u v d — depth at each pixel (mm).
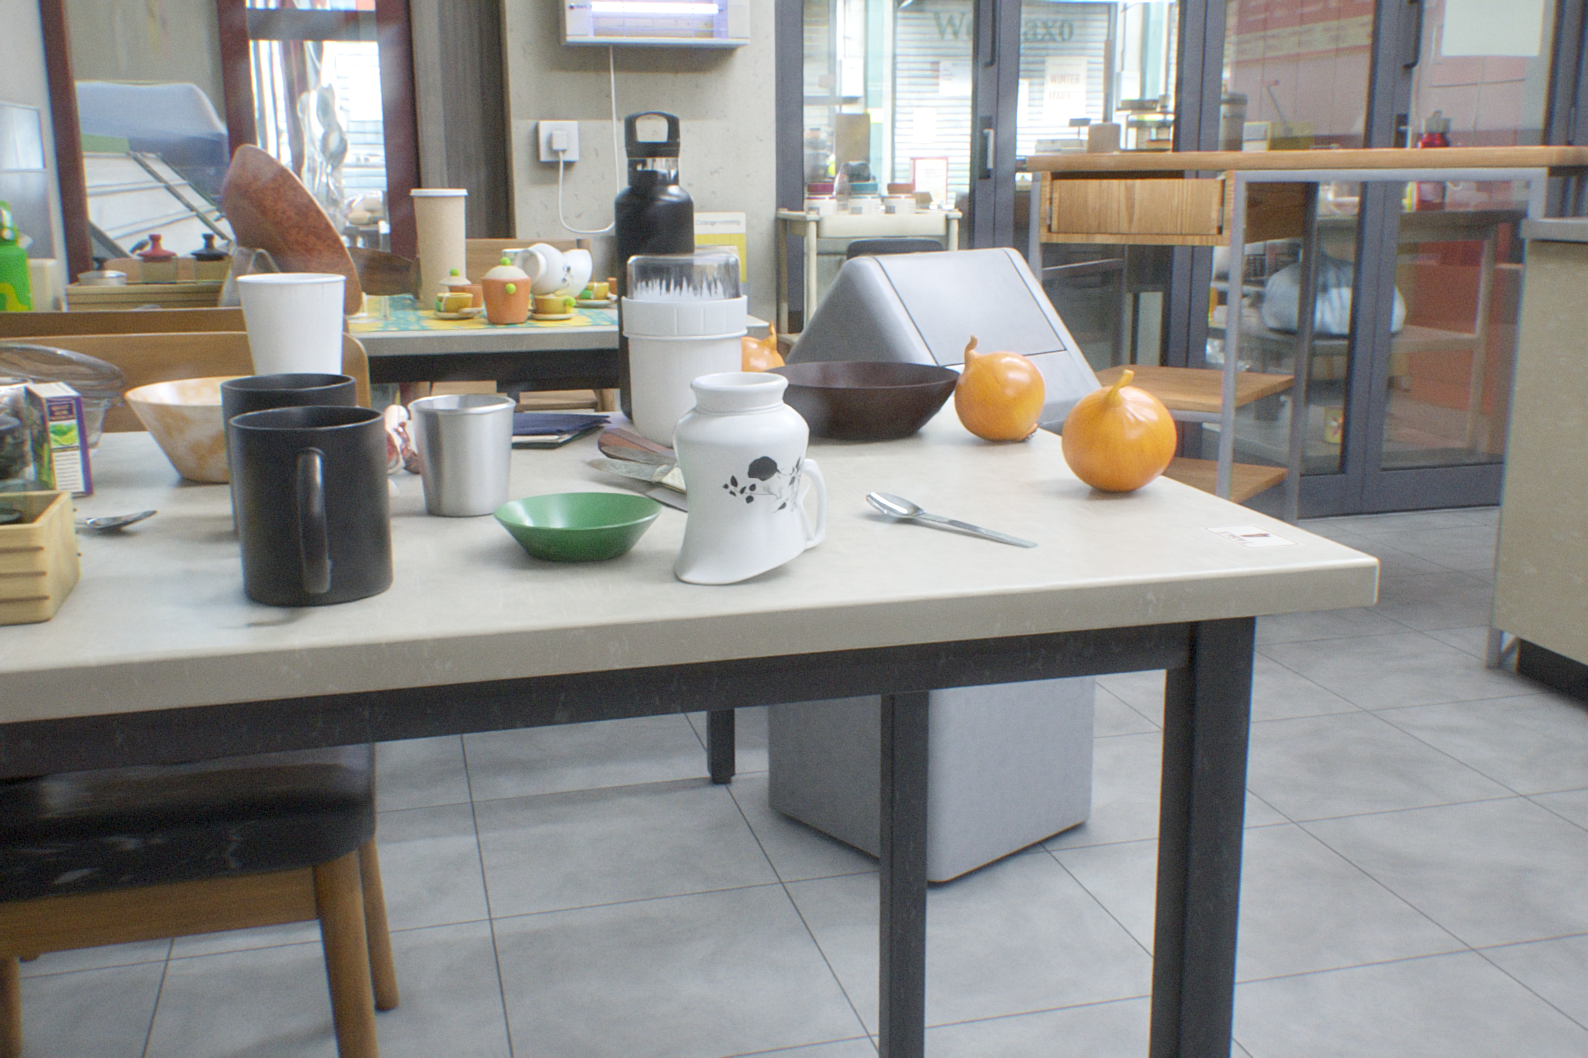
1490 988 1888
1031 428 1318
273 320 1325
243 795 1329
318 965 1962
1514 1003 1855
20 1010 1757
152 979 1934
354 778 1375
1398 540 4093
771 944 2001
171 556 956
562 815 2401
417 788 2512
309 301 1327
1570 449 2787
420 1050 1772
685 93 3504
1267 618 3406
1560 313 2792
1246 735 979
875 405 1299
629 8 3355
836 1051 1761
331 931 1370
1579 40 4225
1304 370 3651
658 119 3501
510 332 2242
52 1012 1862
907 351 2037
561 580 893
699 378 898
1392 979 1909
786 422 877
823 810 2290
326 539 799
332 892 1364
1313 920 2057
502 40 3488
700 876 2192
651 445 1190
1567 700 2883
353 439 836
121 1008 1869
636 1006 1858
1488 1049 1760
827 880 2176
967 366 1319
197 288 2431
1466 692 2929
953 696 2088
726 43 3391
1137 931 2030
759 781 2524
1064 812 2293
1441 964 1944
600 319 2395
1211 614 908
